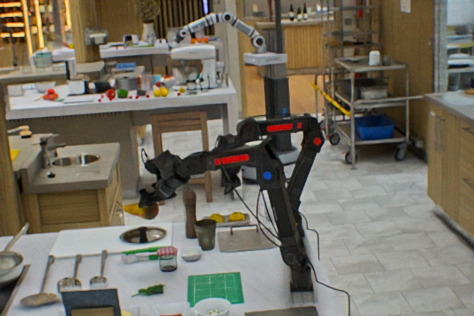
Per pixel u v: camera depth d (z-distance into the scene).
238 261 2.588
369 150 7.622
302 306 2.176
